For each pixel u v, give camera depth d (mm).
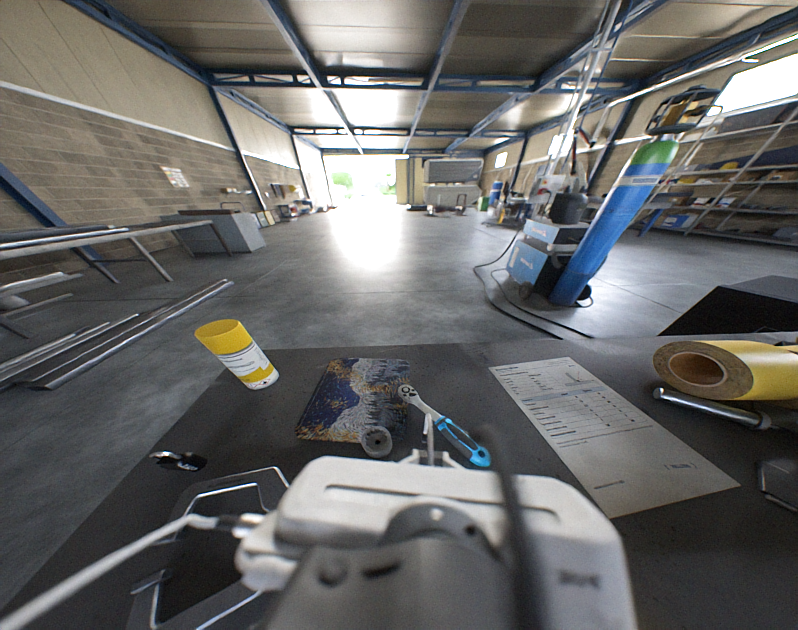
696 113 1151
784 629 203
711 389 395
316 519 122
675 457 333
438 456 212
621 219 1462
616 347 568
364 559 87
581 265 1732
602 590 100
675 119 1169
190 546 258
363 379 483
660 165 1251
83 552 255
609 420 388
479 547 115
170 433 381
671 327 1297
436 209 11663
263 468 330
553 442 356
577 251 1730
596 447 348
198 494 290
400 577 78
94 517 283
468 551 88
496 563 87
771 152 4251
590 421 387
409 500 128
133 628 202
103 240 2256
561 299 1968
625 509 280
